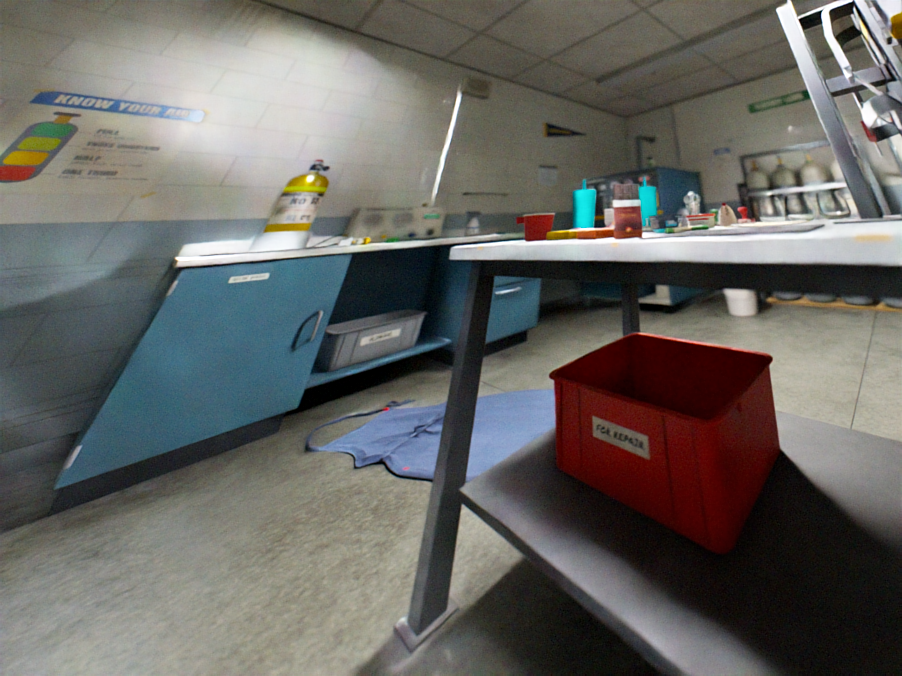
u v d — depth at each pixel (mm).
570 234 832
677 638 416
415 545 750
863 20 783
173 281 1205
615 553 529
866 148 2856
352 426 1255
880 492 607
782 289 446
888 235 364
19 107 1347
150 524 862
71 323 1270
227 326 1212
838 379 1350
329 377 1427
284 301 1338
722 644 407
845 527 545
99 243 1374
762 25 2624
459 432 720
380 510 855
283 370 1274
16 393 1156
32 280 1245
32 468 1134
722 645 406
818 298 2431
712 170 3663
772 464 685
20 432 1139
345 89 2246
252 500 920
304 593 663
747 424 657
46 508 944
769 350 1685
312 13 2208
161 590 689
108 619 641
